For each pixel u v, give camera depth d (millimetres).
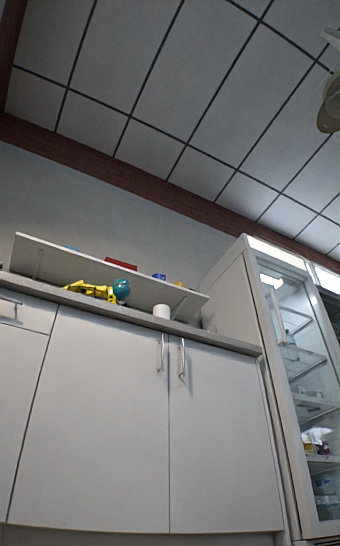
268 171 3279
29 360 1009
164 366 1240
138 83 2635
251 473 1126
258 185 3405
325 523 1050
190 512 945
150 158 3169
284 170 3268
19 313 1090
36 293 1149
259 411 1323
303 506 1074
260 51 2435
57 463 865
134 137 3004
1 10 1768
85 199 2538
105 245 2323
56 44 2374
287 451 1233
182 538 941
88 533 839
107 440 971
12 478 789
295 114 2828
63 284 1920
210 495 1008
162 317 1370
